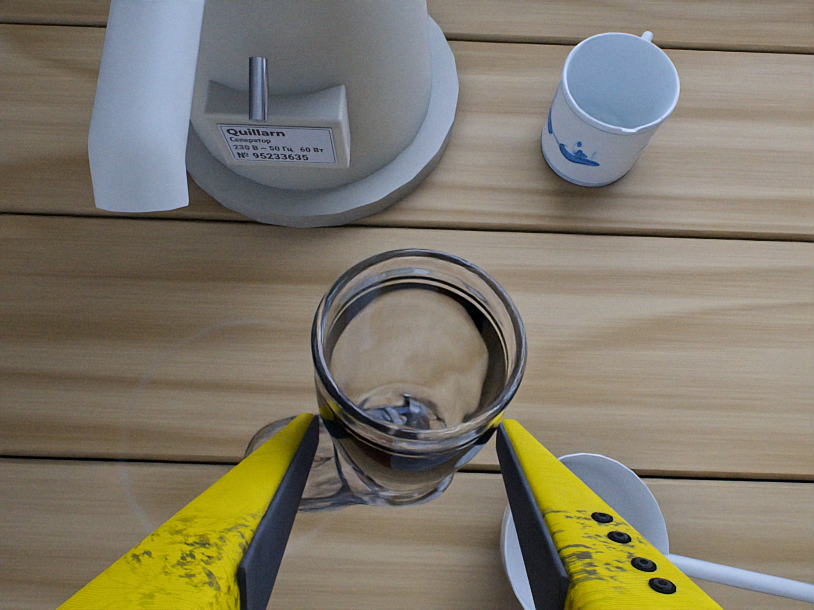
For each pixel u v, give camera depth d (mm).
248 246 366
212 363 343
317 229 371
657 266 367
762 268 368
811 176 390
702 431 336
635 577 85
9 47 409
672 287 363
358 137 330
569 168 371
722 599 309
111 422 331
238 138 301
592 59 356
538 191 382
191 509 101
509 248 369
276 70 275
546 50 417
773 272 368
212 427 331
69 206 372
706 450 333
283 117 286
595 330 354
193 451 327
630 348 351
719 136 398
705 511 323
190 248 365
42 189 376
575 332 353
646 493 295
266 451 127
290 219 360
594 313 357
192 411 334
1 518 314
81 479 321
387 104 324
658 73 346
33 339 345
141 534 313
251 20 250
